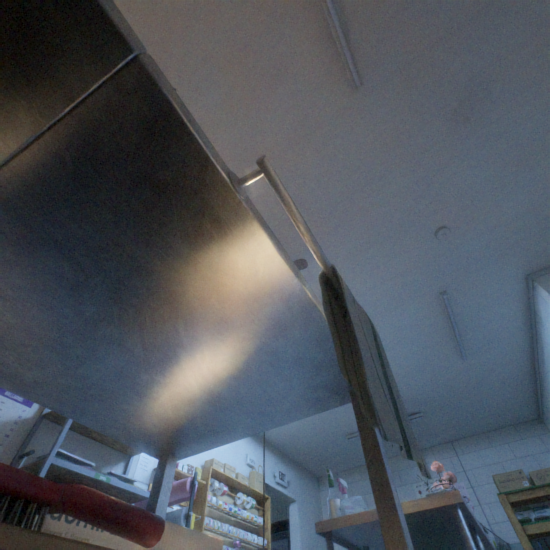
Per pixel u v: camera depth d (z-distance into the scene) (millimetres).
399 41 1834
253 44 1805
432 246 2767
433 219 2596
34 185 413
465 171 2351
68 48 327
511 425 5034
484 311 3330
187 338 615
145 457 2949
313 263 2814
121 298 543
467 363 3908
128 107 363
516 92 2037
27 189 416
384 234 2663
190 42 1784
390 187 2400
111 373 671
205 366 674
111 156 396
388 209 2517
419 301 3185
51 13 310
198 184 425
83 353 626
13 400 2233
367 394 504
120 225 456
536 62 1940
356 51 1852
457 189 2439
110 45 327
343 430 4839
